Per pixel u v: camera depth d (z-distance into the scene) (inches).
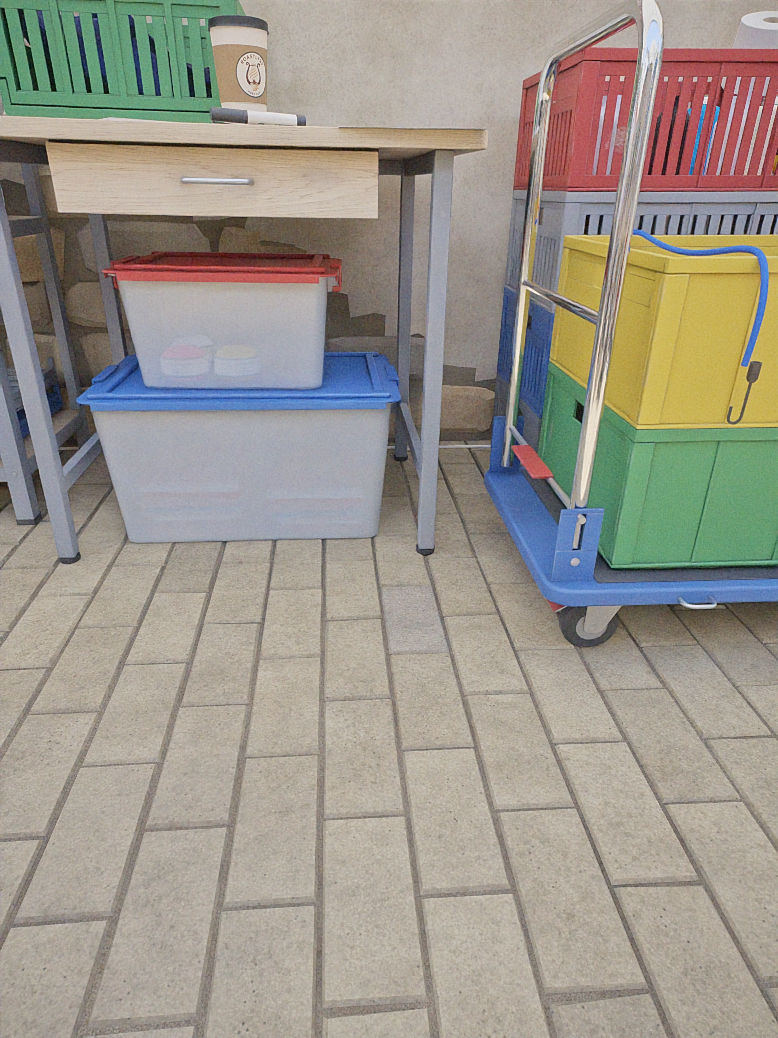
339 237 66.21
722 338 33.94
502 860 29.18
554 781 33.00
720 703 38.24
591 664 41.14
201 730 35.74
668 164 48.75
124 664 40.87
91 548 53.32
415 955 25.55
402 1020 23.64
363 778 33.00
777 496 38.09
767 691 39.21
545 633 43.91
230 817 31.08
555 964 25.40
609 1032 23.48
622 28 31.13
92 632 43.38
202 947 25.76
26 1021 23.59
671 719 36.99
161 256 53.69
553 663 41.12
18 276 43.03
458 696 38.36
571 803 31.94
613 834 30.39
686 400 35.22
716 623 45.22
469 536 56.31
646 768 33.96
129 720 36.38
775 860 29.46
